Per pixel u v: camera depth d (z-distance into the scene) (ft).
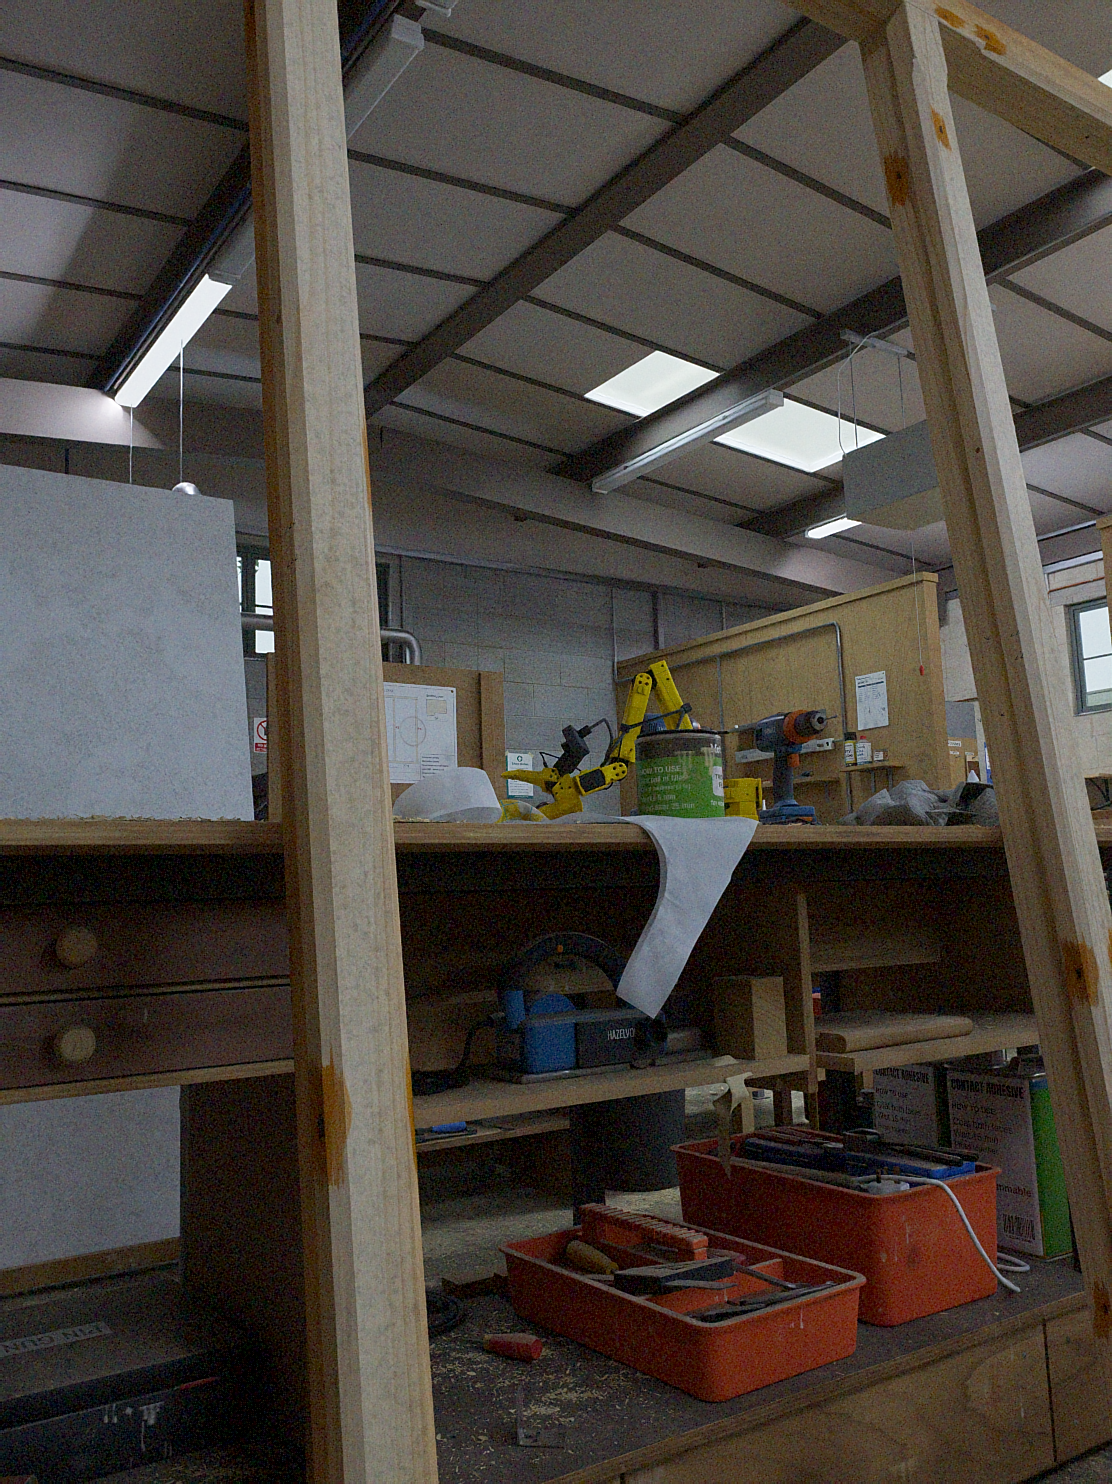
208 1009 3.754
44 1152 8.991
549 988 5.441
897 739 21.314
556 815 5.612
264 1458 4.187
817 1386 4.642
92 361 20.184
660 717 5.622
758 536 27.452
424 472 22.745
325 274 3.397
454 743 12.116
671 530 26.008
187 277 16.147
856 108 14.753
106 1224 9.071
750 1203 5.885
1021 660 4.889
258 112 3.684
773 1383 4.657
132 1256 9.002
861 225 17.099
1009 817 4.947
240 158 14.717
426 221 16.784
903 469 17.393
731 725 24.877
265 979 3.920
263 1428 4.429
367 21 11.580
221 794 10.578
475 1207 10.681
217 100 13.733
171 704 10.577
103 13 12.195
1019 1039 5.605
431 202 16.310
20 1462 3.947
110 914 3.629
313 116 3.508
